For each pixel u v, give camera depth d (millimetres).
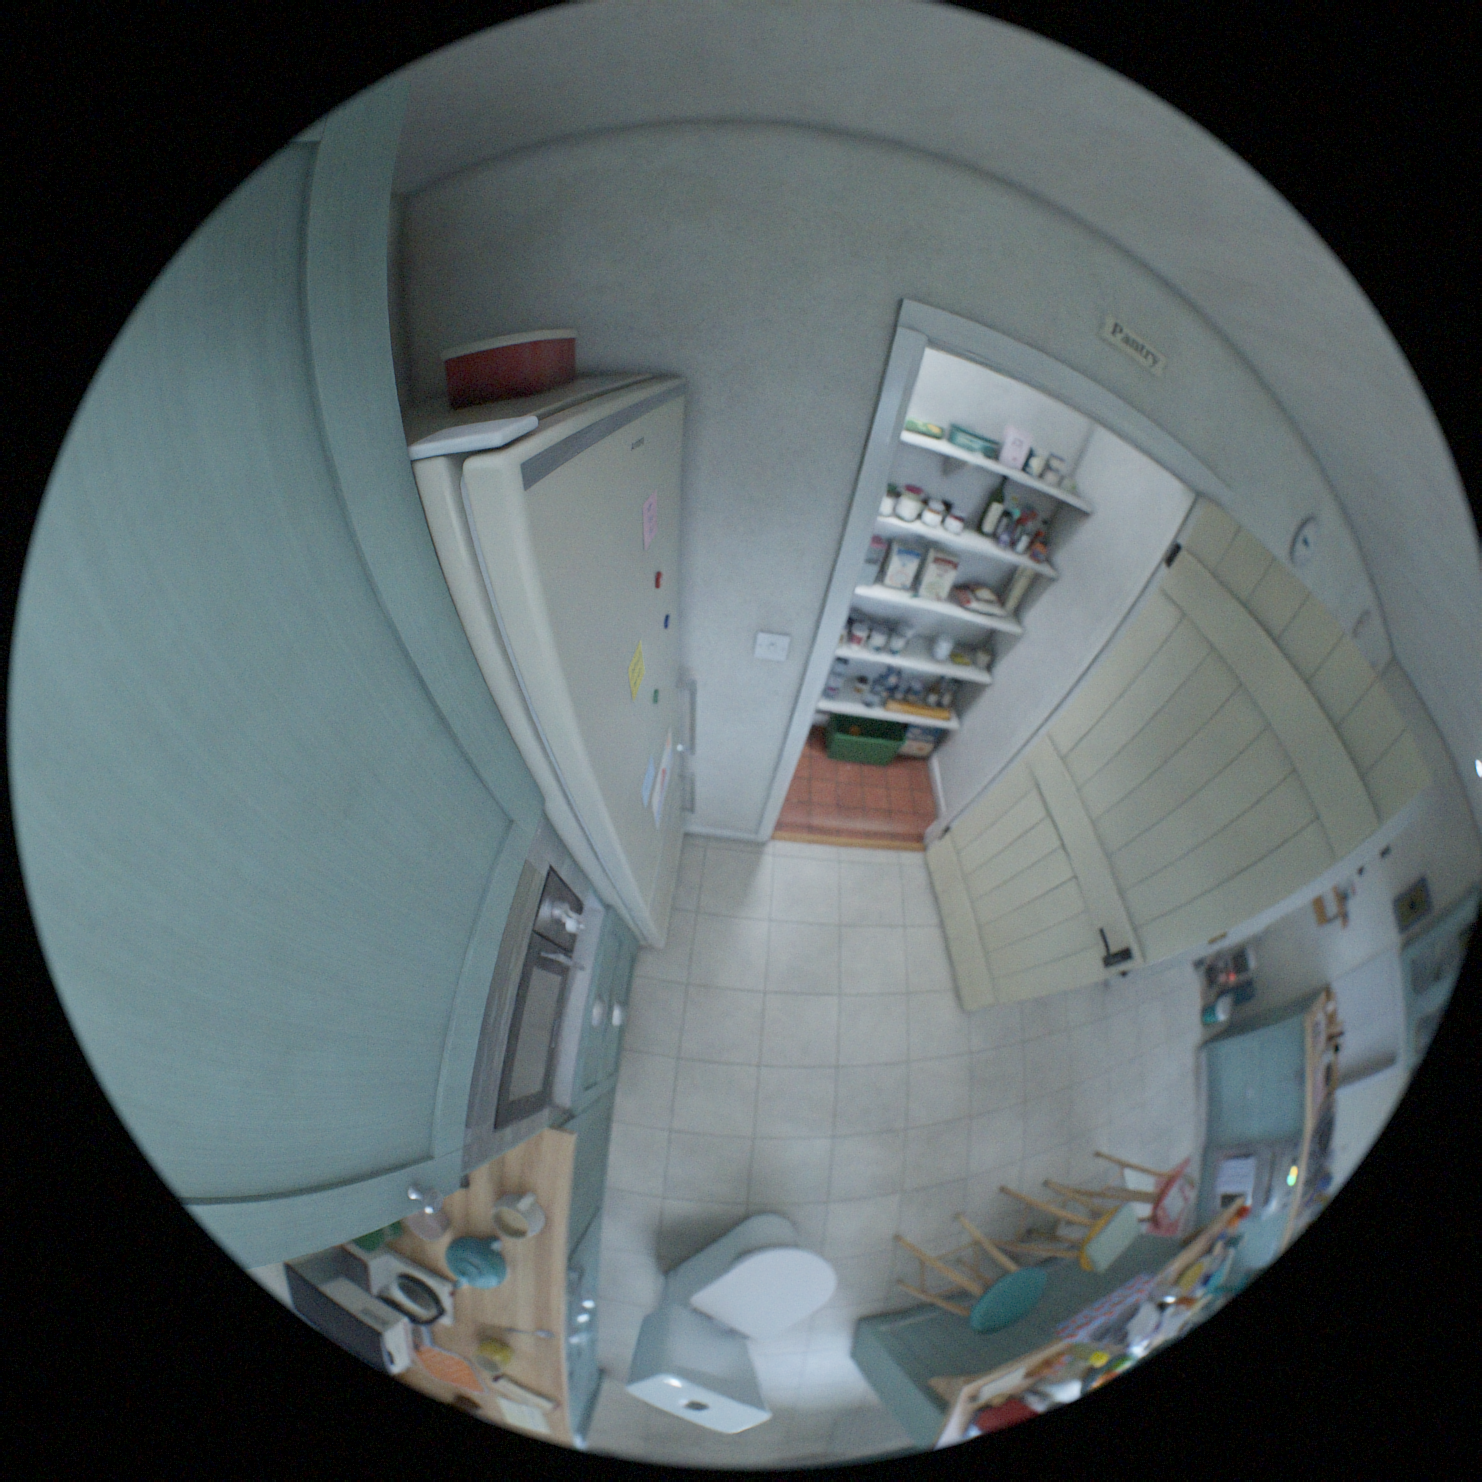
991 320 443
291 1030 113
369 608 216
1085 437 1084
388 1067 199
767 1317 384
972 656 1967
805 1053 1408
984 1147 1079
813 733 2508
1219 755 604
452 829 358
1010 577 1657
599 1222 696
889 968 1675
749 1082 1309
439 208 211
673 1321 323
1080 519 1215
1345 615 493
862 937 1765
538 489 268
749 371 594
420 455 207
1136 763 875
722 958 1647
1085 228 213
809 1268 546
